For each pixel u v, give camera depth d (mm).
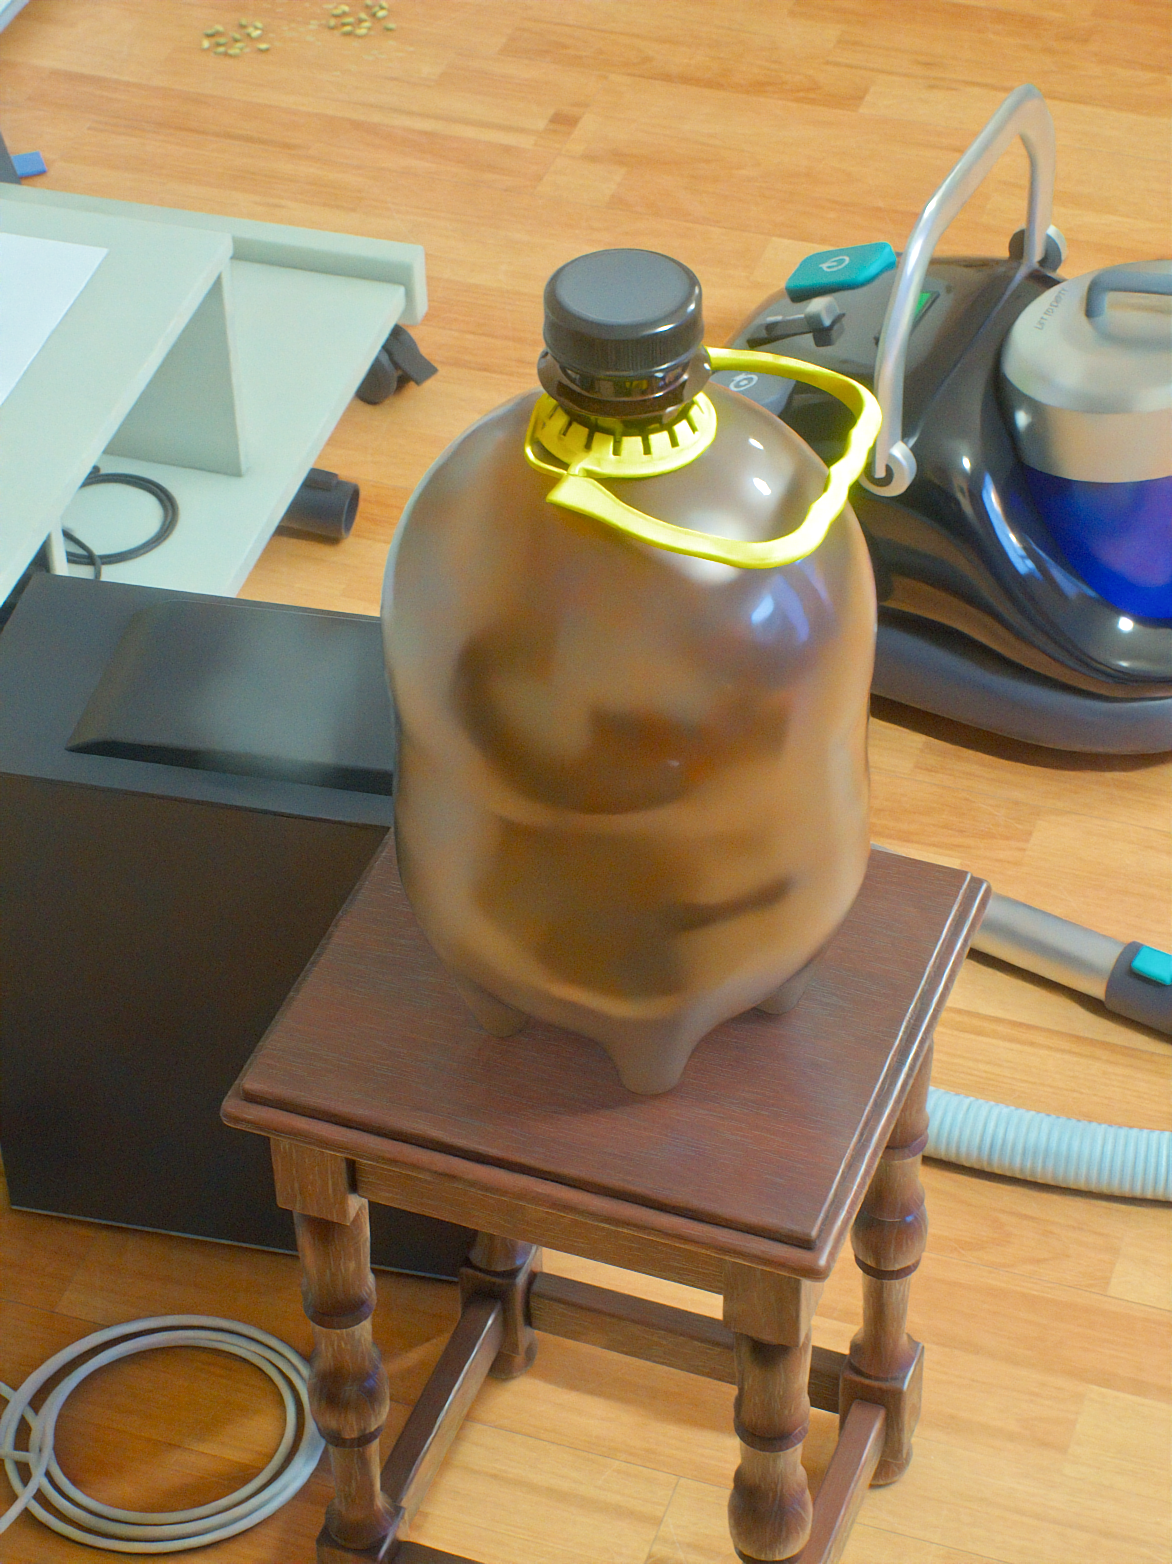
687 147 2969
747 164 2948
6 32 3126
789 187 2921
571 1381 2029
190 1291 2084
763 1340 1625
